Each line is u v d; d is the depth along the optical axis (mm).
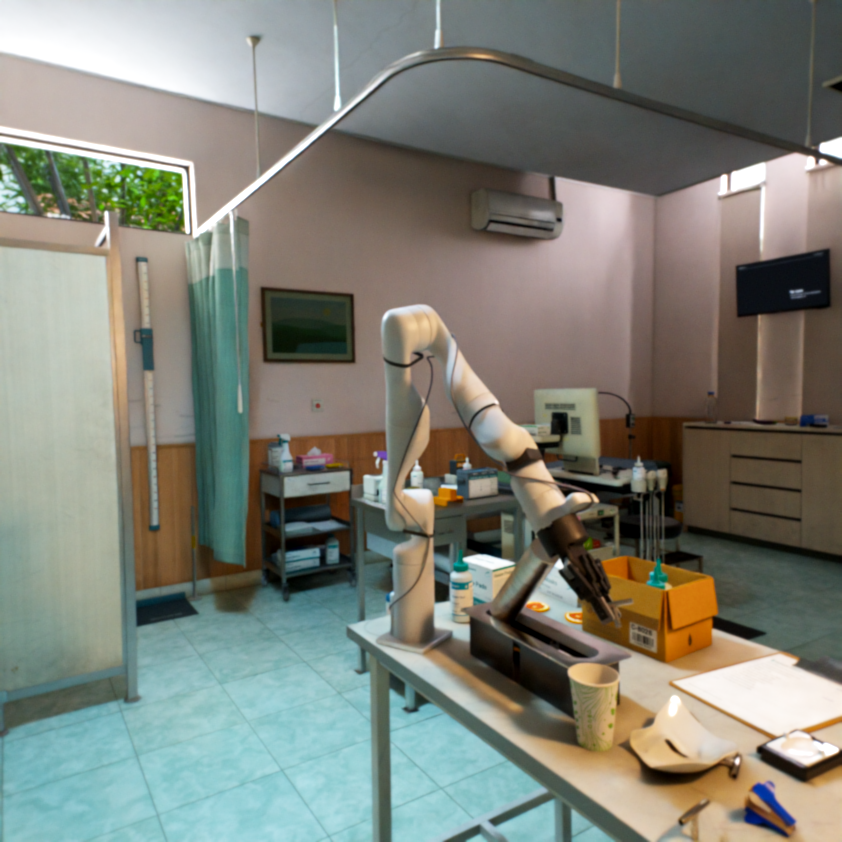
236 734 2562
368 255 4845
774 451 5132
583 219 6000
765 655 1381
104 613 2790
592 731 1029
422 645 1421
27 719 2741
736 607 3903
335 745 2464
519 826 2009
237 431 3632
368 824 2029
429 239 5124
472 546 4144
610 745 1040
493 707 1171
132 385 4027
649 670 1316
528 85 3592
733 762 989
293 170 4517
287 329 4524
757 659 1358
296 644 3422
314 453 4528
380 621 1601
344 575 4645
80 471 2719
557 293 5870
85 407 2719
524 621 1367
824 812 893
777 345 5544
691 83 3636
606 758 1014
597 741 1030
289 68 3369
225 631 3633
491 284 5469
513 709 1163
